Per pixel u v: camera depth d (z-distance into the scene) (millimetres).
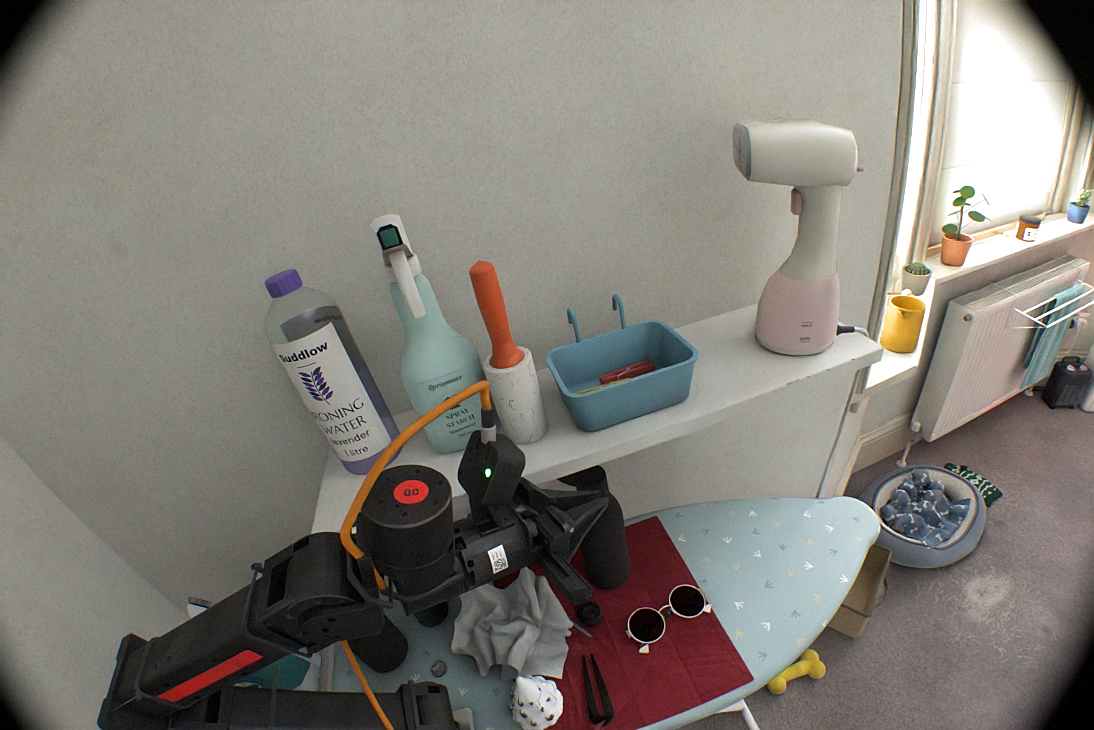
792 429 834
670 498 849
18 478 483
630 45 434
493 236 514
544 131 465
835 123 527
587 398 451
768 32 450
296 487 635
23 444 488
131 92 344
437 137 445
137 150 373
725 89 478
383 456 275
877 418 1582
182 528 626
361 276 502
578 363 551
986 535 1302
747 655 555
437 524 282
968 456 1589
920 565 1251
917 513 1355
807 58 474
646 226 550
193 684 290
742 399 483
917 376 1517
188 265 445
